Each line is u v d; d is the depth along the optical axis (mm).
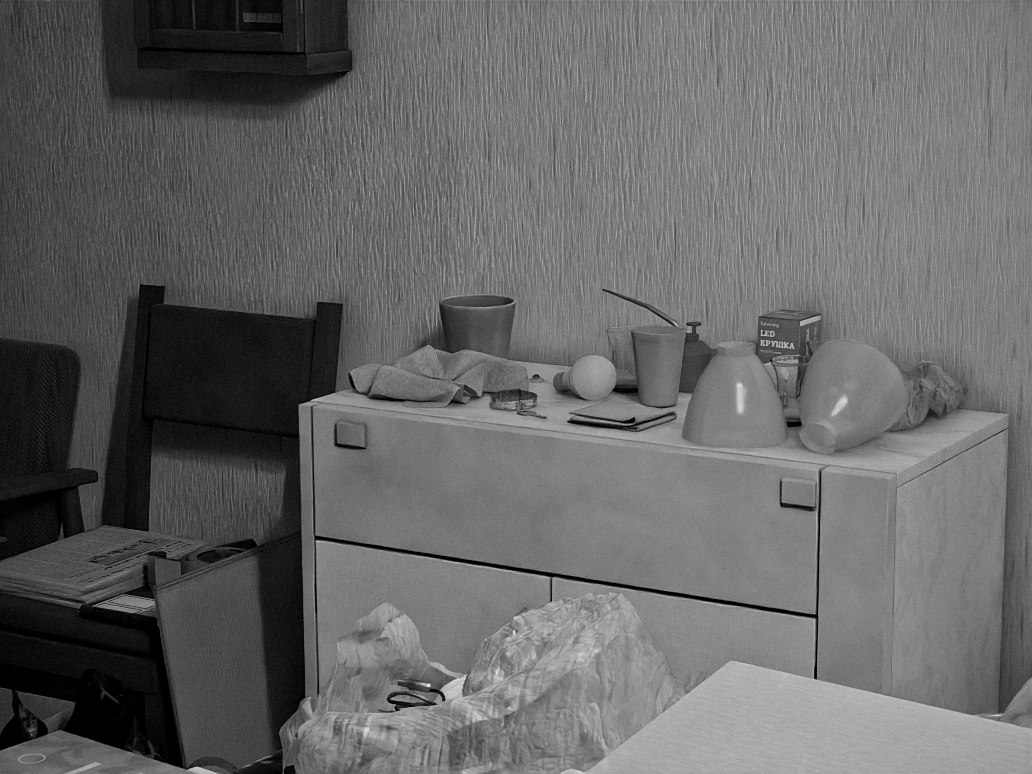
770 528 2902
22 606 3491
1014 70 3083
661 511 2975
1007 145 3105
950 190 3155
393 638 2025
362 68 3594
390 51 3563
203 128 3766
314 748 1901
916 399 3091
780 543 2898
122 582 3540
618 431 3058
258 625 3492
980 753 1579
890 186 3197
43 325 4008
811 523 2872
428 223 3582
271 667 3508
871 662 2864
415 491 3160
